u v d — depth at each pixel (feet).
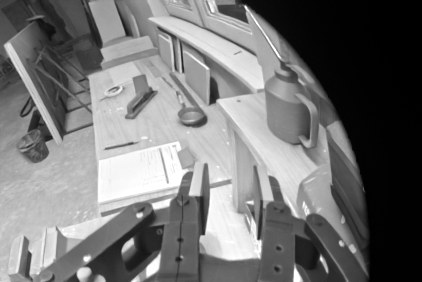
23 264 2.019
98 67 12.297
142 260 0.389
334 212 0.499
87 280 0.315
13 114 13.127
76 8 17.396
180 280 0.229
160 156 2.786
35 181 8.455
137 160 2.914
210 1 1.867
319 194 0.560
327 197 0.529
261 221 0.322
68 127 9.534
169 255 0.267
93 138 8.378
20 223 7.644
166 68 3.964
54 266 0.342
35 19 9.277
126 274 0.375
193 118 2.836
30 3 16.997
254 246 1.618
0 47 20.956
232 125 1.153
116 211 2.727
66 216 6.941
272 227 0.256
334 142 0.348
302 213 0.674
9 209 8.271
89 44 10.925
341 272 0.169
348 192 0.369
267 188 0.313
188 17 2.688
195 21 2.548
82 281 0.317
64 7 17.347
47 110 7.992
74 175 7.720
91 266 0.332
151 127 3.154
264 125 0.985
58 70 10.901
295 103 0.685
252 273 0.231
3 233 7.763
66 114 10.273
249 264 0.244
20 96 14.631
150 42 5.075
